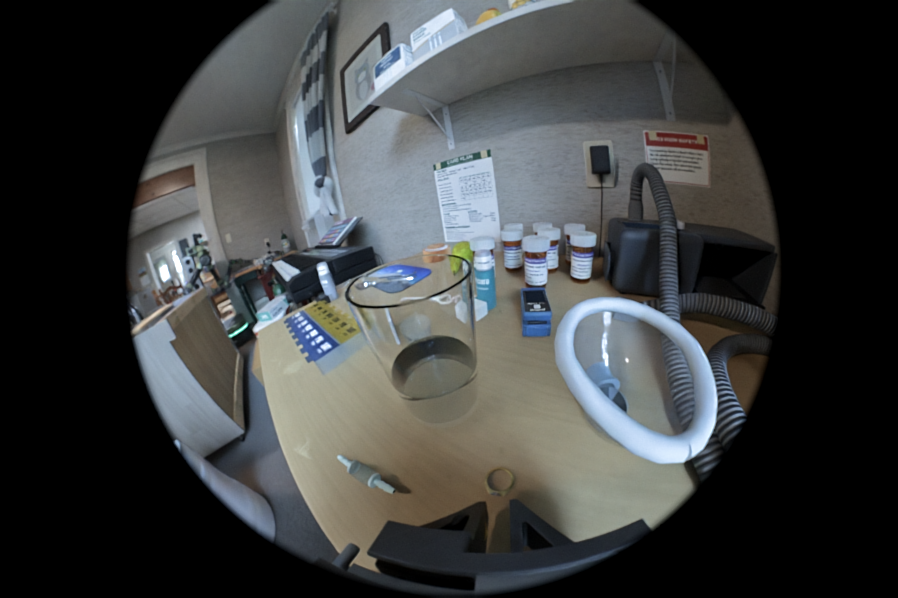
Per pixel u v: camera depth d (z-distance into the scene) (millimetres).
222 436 376
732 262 148
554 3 106
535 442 100
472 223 611
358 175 873
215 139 1105
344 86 668
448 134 528
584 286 285
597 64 231
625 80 215
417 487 80
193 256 992
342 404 146
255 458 427
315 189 943
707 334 111
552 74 302
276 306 931
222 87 586
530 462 87
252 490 250
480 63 289
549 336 201
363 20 449
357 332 263
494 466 90
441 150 569
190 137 765
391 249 920
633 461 60
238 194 1598
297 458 87
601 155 308
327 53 665
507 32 189
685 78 120
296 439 103
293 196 1789
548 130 378
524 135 416
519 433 109
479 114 453
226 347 857
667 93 169
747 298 99
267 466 416
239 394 676
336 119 828
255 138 1578
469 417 130
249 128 1416
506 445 103
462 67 301
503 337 216
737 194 135
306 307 367
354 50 561
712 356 70
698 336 117
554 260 342
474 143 500
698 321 133
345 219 991
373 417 134
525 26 168
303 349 229
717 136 132
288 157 1574
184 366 316
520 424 116
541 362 169
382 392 161
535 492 67
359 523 52
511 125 422
